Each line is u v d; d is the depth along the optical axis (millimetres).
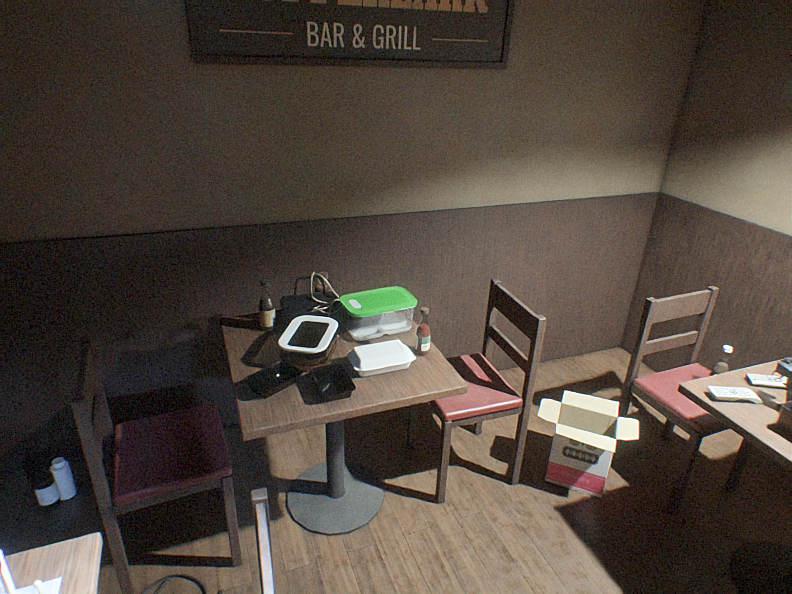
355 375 1906
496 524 2288
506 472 2562
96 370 1906
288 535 2200
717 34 2763
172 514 2275
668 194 3154
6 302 2169
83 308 2284
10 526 2201
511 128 2680
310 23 2148
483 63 2464
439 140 2567
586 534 2262
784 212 2566
